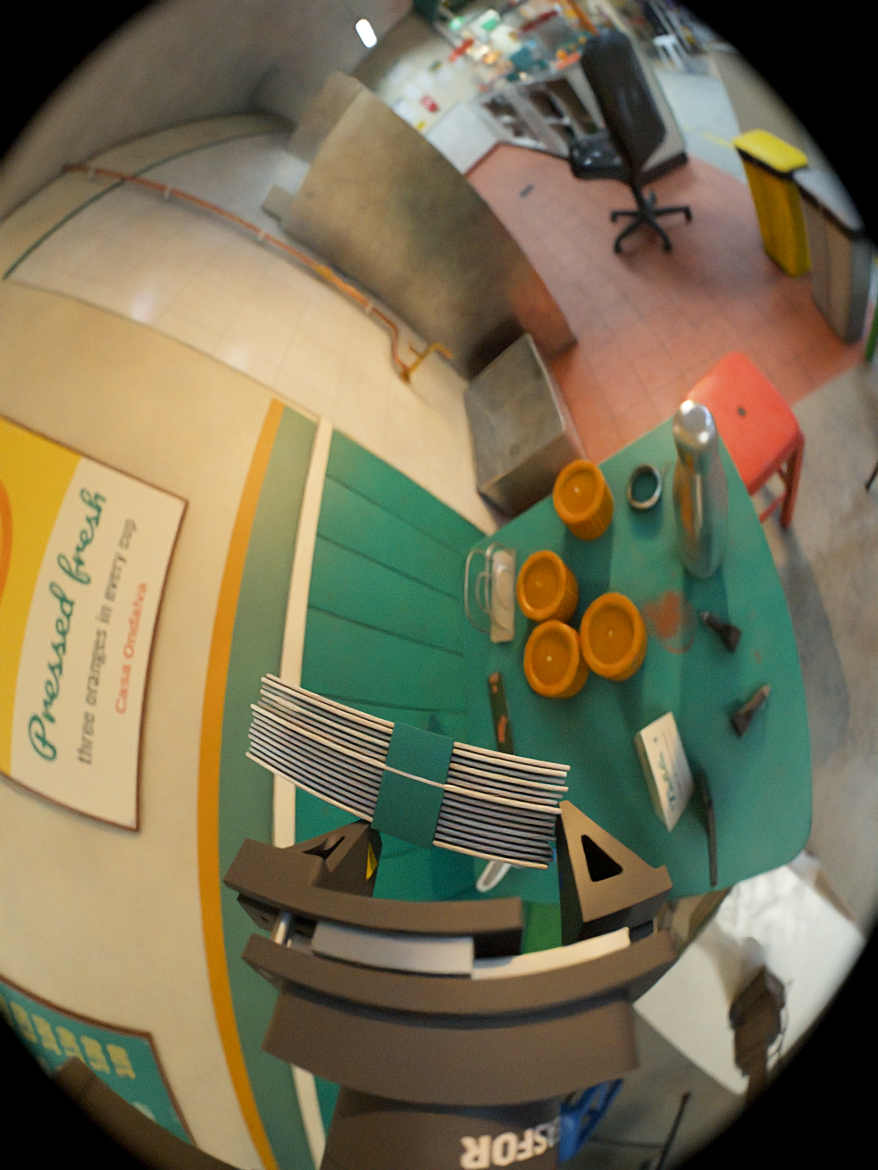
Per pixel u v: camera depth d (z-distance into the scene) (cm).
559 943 50.1
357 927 5.7
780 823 13.9
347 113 54.8
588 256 135.0
